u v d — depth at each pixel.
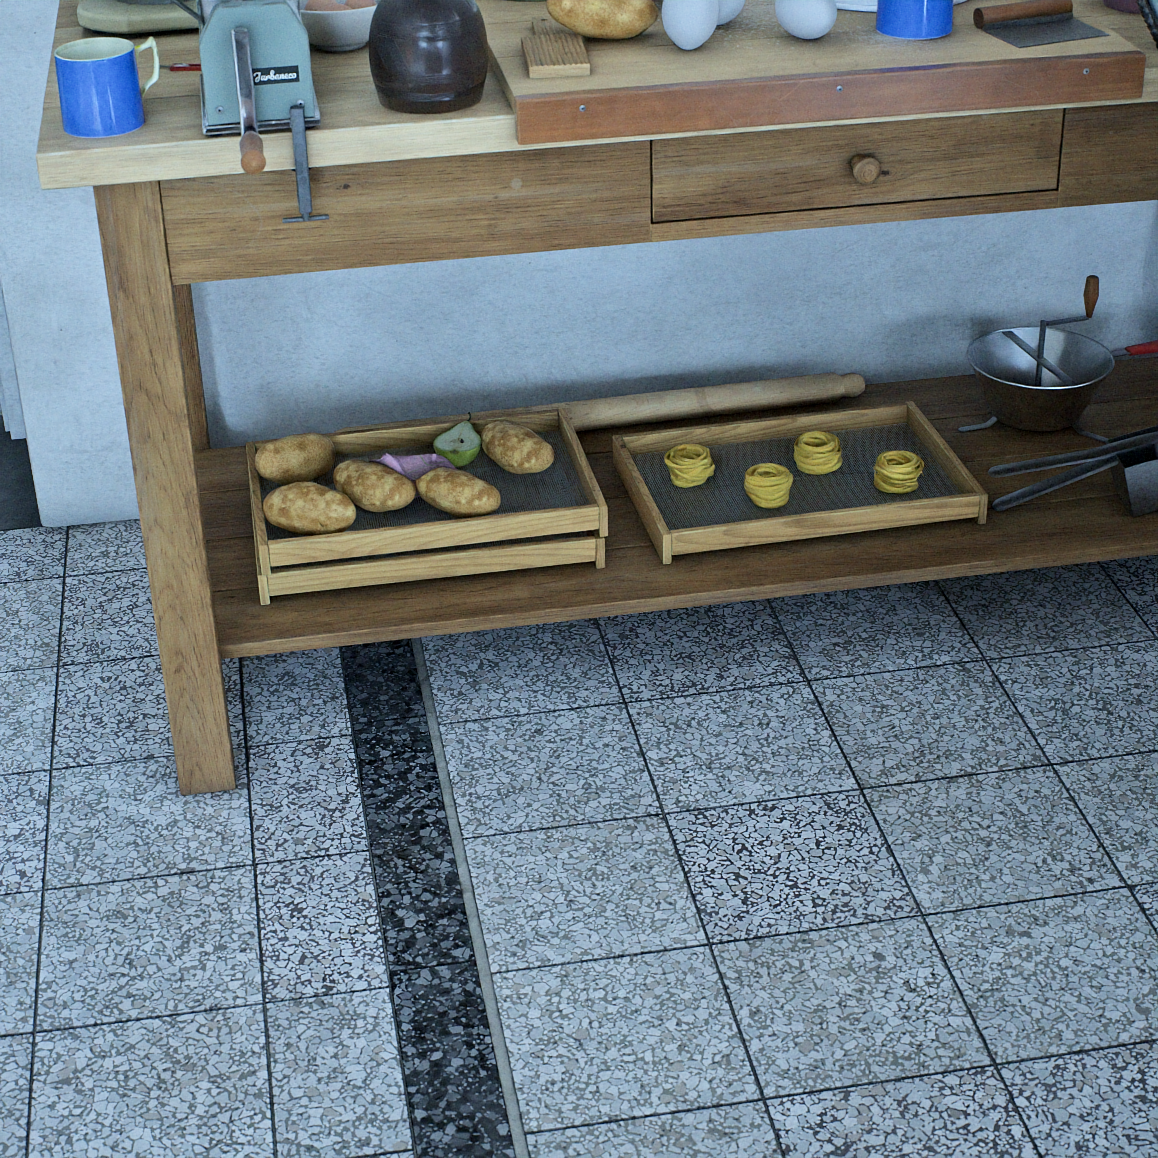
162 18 2.514
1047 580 3.062
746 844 2.545
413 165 2.306
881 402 3.192
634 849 2.542
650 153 2.357
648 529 2.851
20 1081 2.221
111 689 2.873
